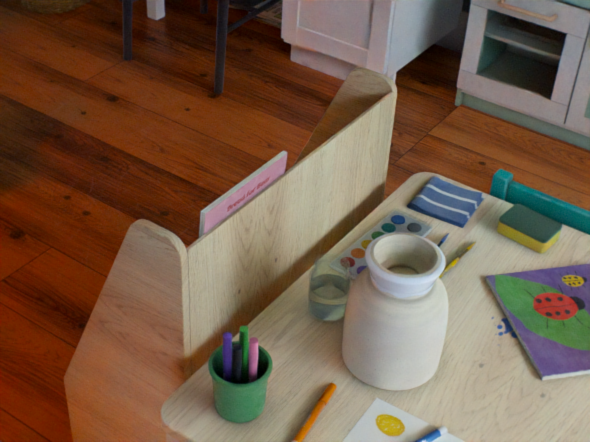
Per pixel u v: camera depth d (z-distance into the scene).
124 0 3.029
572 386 1.391
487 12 2.775
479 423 1.325
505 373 1.405
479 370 1.407
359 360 1.356
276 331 1.452
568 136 2.858
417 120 2.930
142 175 2.621
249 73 3.116
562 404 1.361
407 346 1.310
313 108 2.957
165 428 1.303
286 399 1.343
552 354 1.428
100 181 2.589
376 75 1.708
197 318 1.416
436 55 3.284
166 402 1.328
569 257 1.633
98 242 2.379
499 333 1.472
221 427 1.297
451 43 3.313
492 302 1.530
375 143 1.721
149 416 1.582
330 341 1.440
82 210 2.481
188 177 2.625
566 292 1.543
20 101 2.903
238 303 1.510
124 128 2.810
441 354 1.430
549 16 2.664
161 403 1.537
